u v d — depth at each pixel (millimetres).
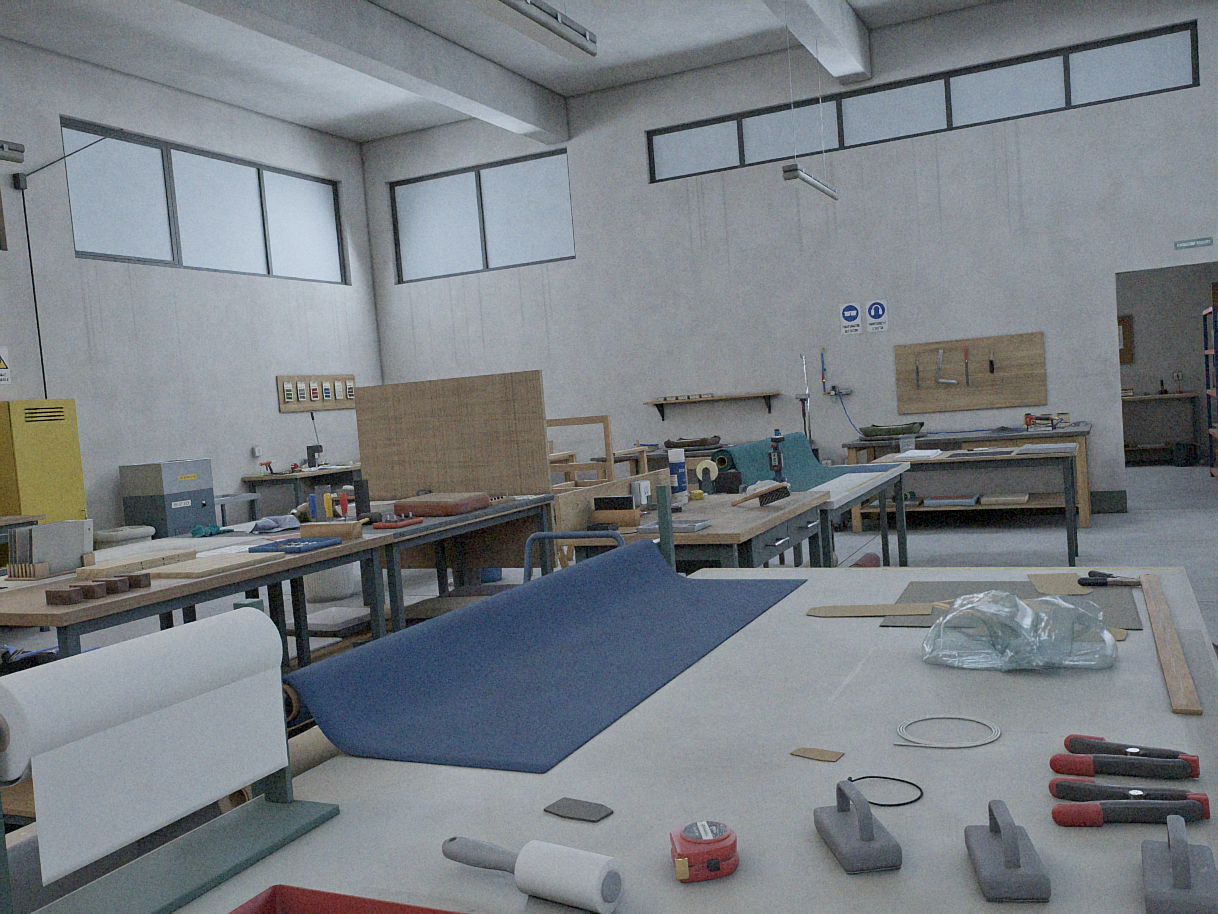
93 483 8975
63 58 8925
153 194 9808
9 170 8433
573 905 1027
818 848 1128
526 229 11726
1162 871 967
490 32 9157
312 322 11537
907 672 1772
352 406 12046
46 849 1030
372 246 12492
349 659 1715
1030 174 9418
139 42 8769
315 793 1420
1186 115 8879
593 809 1276
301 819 1298
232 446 10403
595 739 1550
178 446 9805
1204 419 13564
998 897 983
